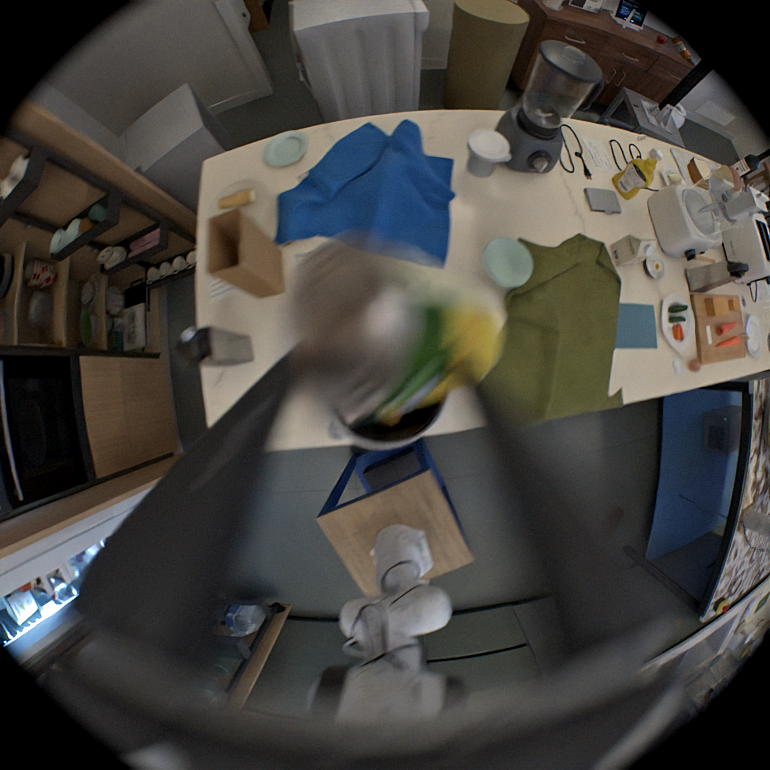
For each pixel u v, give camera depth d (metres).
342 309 0.119
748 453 0.704
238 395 0.803
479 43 0.925
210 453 0.069
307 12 0.766
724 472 1.333
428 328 0.108
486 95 1.312
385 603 0.482
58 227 0.766
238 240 0.670
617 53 0.839
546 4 0.704
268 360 0.793
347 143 0.747
